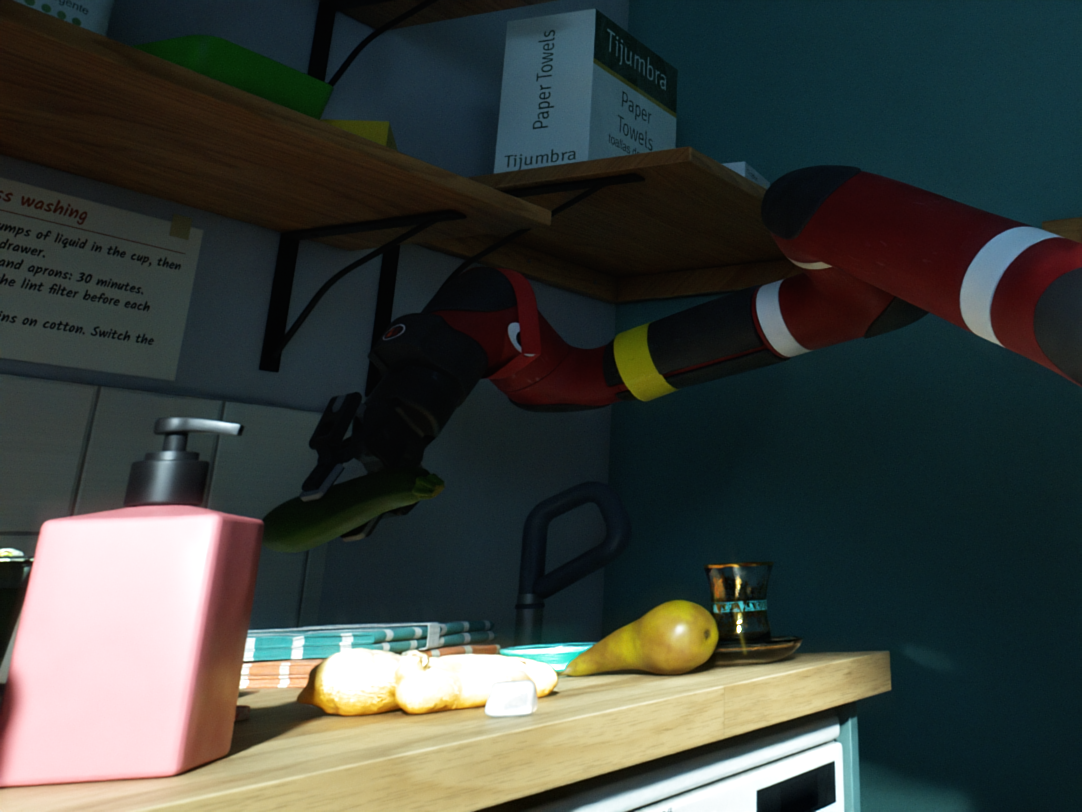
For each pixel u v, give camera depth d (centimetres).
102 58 100.0
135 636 60.6
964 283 99.9
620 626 193.3
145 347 130.2
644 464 202.8
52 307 121.7
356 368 157.3
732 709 94.0
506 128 174.3
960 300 100.5
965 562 182.6
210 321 138.6
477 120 190.3
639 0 241.1
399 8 166.9
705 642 105.3
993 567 181.2
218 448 135.2
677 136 226.2
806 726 112.3
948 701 175.7
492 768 69.1
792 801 106.1
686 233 188.7
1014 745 171.2
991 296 97.9
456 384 126.1
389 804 61.9
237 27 150.4
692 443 201.9
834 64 222.9
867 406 196.1
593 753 77.5
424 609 160.0
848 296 125.7
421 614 159.3
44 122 112.5
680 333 134.8
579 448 197.9
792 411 199.3
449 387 124.5
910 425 193.0
